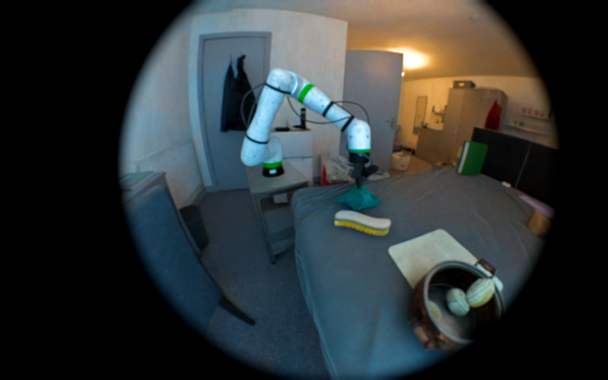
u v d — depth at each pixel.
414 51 2.210
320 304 0.306
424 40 1.738
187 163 1.188
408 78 4.146
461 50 1.670
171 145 0.943
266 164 0.885
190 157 1.256
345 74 1.912
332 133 2.118
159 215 0.198
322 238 0.503
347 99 2.029
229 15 1.071
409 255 0.432
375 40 2.061
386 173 2.118
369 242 0.495
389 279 0.358
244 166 1.818
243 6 1.059
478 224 0.549
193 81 1.209
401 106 4.906
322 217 0.611
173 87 0.944
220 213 1.377
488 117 1.963
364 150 0.641
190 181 1.227
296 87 0.656
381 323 0.241
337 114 0.739
